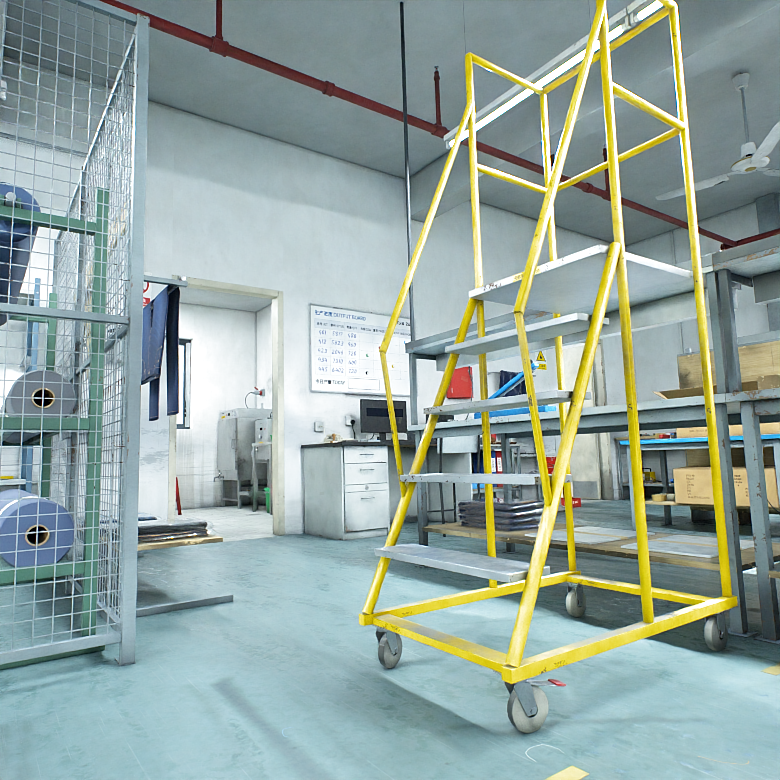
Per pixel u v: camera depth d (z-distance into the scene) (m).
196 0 3.717
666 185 6.497
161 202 4.686
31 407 2.008
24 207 2.064
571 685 1.575
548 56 4.334
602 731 1.310
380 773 1.162
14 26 3.892
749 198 6.896
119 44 4.086
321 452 4.859
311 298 5.373
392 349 5.818
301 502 5.086
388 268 5.923
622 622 2.144
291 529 5.005
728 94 4.861
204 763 1.220
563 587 2.731
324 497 4.783
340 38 4.088
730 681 1.572
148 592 2.877
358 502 4.624
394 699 1.516
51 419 1.976
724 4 3.567
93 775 1.185
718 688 1.528
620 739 1.272
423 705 1.475
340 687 1.607
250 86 4.582
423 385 6.011
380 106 3.913
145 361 3.061
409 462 5.724
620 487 7.719
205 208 4.891
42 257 4.159
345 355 5.496
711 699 1.462
